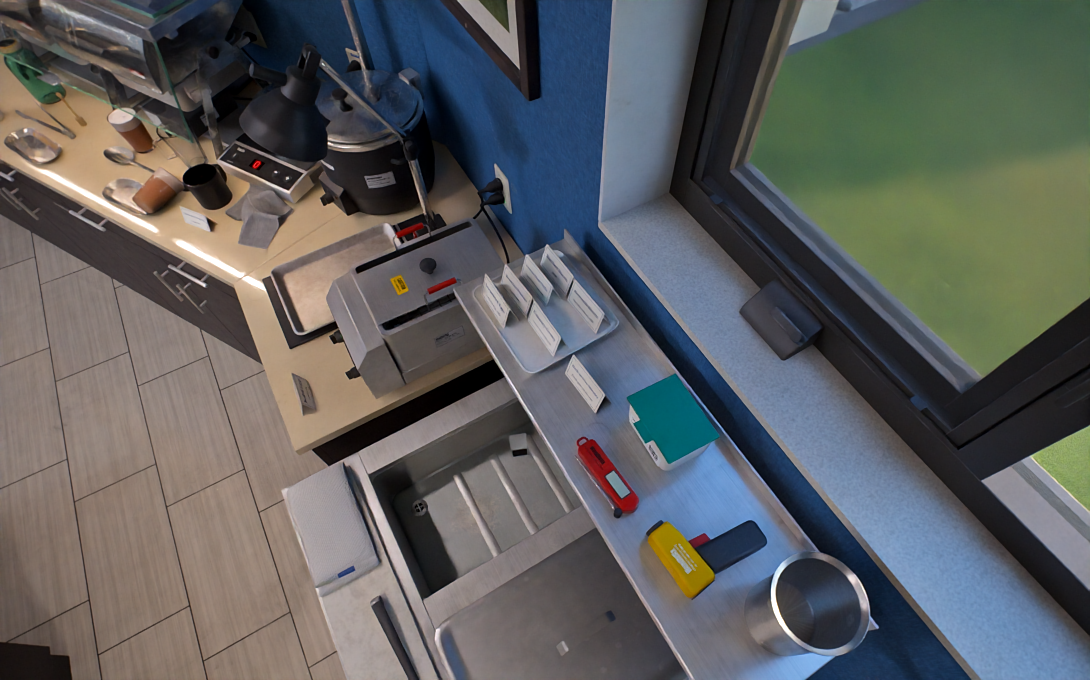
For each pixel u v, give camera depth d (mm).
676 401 866
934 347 711
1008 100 516
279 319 1415
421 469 1405
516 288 1006
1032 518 707
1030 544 707
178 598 1976
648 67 805
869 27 598
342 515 1197
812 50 669
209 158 1725
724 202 949
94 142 1756
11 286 2650
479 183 1624
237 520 2114
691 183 994
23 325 2541
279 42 1787
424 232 1498
